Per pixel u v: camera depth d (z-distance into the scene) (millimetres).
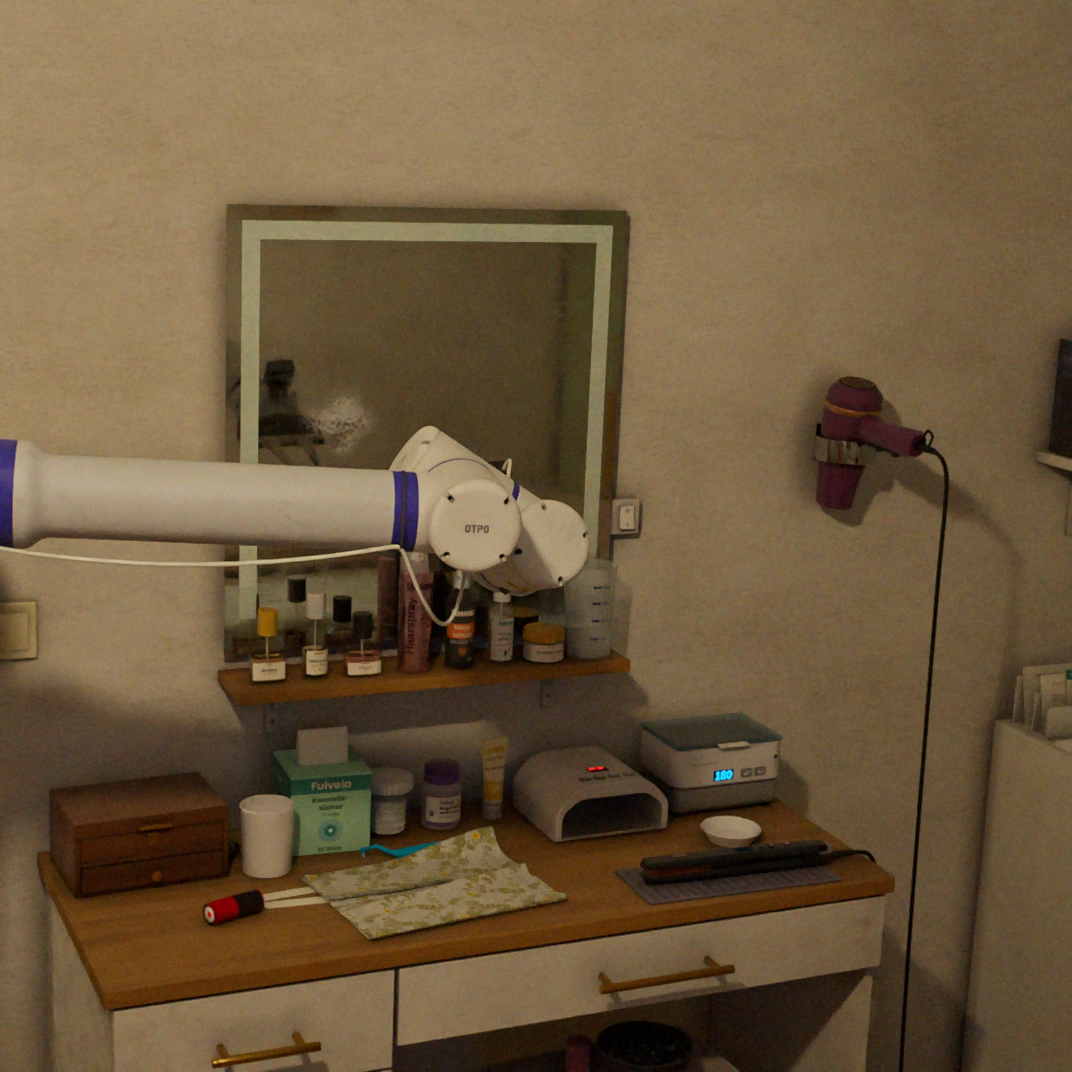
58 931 2625
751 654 3122
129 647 2698
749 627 3109
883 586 3199
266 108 2610
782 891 2669
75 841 2526
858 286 3051
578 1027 3146
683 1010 3224
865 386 2981
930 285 3106
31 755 2675
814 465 3092
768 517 3078
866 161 3007
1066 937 3196
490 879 2646
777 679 3154
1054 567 3337
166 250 2598
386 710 2880
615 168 2837
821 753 3223
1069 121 3145
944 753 3329
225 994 2360
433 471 2092
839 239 3018
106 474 1957
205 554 2713
